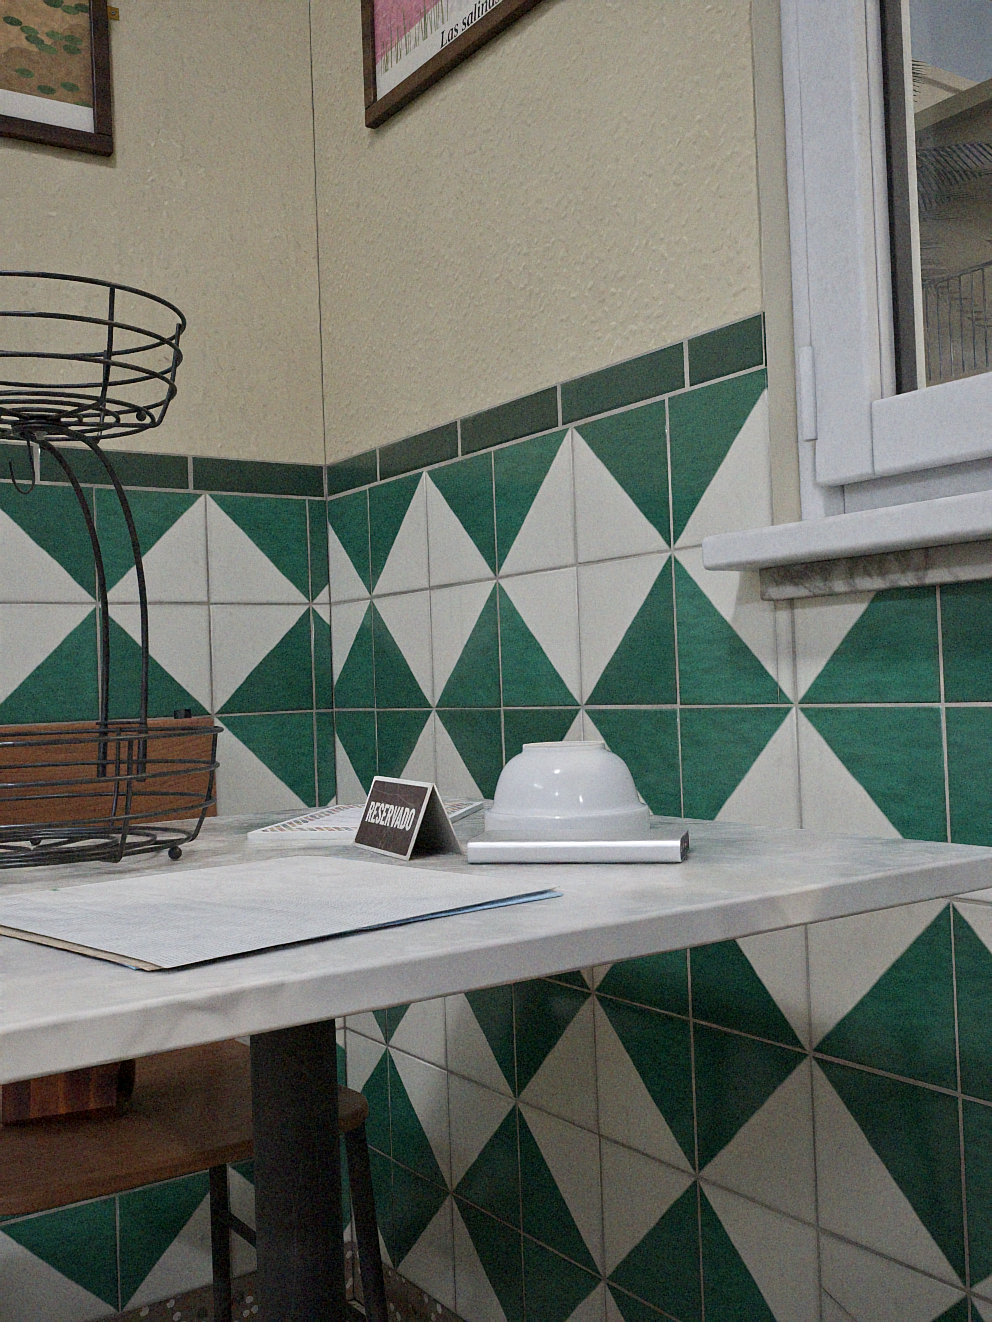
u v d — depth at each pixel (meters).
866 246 1.070
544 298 1.407
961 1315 0.993
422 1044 1.652
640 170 1.273
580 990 1.380
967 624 0.976
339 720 1.823
